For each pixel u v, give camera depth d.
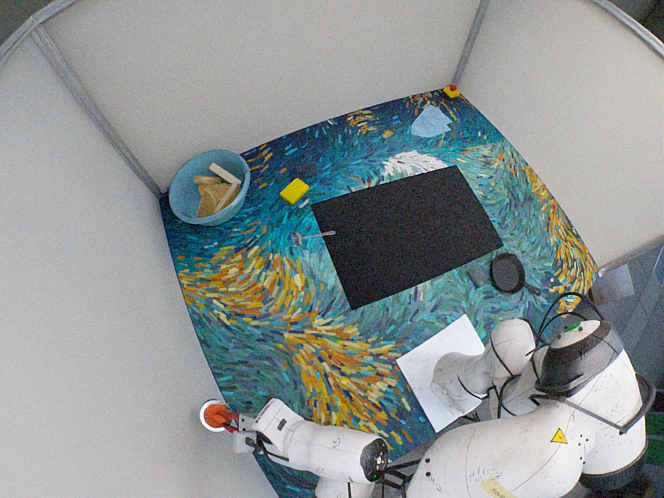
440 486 0.215
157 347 0.568
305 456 0.334
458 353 0.796
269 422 0.361
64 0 0.295
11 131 0.259
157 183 1.016
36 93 0.334
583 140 0.793
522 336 0.473
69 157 0.449
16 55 0.259
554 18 0.612
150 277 0.709
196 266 0.948
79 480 0.175
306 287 0.923
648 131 0.502
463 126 1.224
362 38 0.873
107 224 0.562
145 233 0.795
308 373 0.817
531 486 0.147
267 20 0.668
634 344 1.459
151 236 0.839
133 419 0.348
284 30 0.726
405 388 0.794
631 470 0.117
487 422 0.243
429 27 0.917
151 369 0.494
